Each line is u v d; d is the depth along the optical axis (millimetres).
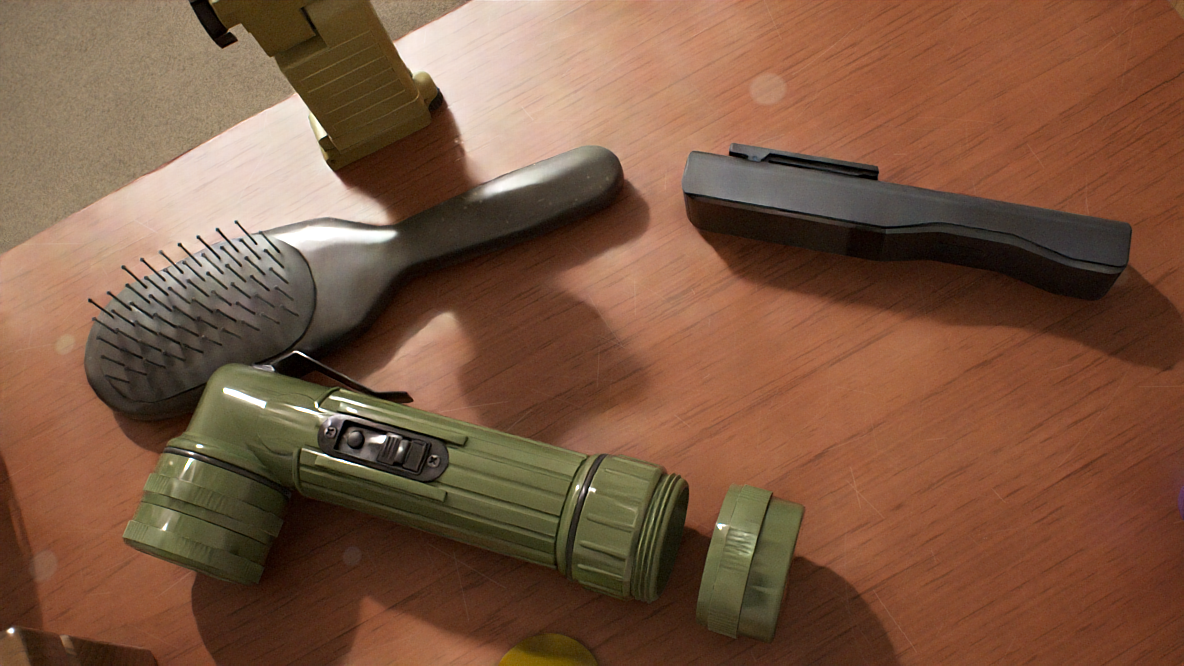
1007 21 464
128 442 454
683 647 398
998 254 414
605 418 430
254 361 439
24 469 457
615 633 403
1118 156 438
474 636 409
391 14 1543
